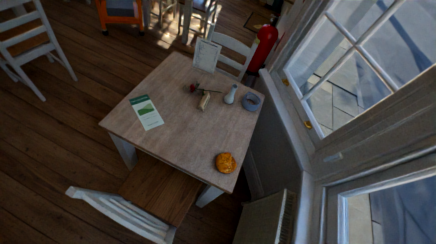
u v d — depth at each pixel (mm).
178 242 1252
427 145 471
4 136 1301
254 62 1360
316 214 765
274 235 782
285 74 1131
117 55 2042
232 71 2406
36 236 1058
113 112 848
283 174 1169
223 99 1073
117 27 2305
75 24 2144
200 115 969
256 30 3186
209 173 811
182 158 816
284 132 1142
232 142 930
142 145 800
